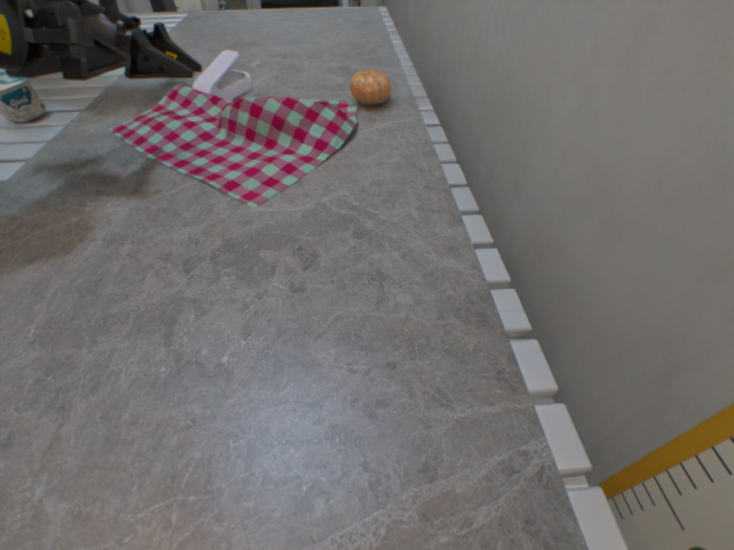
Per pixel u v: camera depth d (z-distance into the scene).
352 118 0.511
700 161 0.277
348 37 0.788
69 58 0.331
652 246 0.327
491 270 0.315
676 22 0.288
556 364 0.497
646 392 0.345
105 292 0.300
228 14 0.942
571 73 0.422
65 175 0.421
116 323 0.278
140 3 1.737
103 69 0.365
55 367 0.253
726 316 0.266
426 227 0.353
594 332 0.414
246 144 0.462
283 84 0.604
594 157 0.394
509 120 0.583
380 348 0.263
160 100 0.566
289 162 0.423
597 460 0.422
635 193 0.342
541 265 0.519
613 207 0.372
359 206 0.376
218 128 0.480
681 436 0.308
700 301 0.285
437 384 0.244
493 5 0.607
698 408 0.293
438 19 0.918
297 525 0.190
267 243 0.339
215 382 0.245
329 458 0.213
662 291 0.320
